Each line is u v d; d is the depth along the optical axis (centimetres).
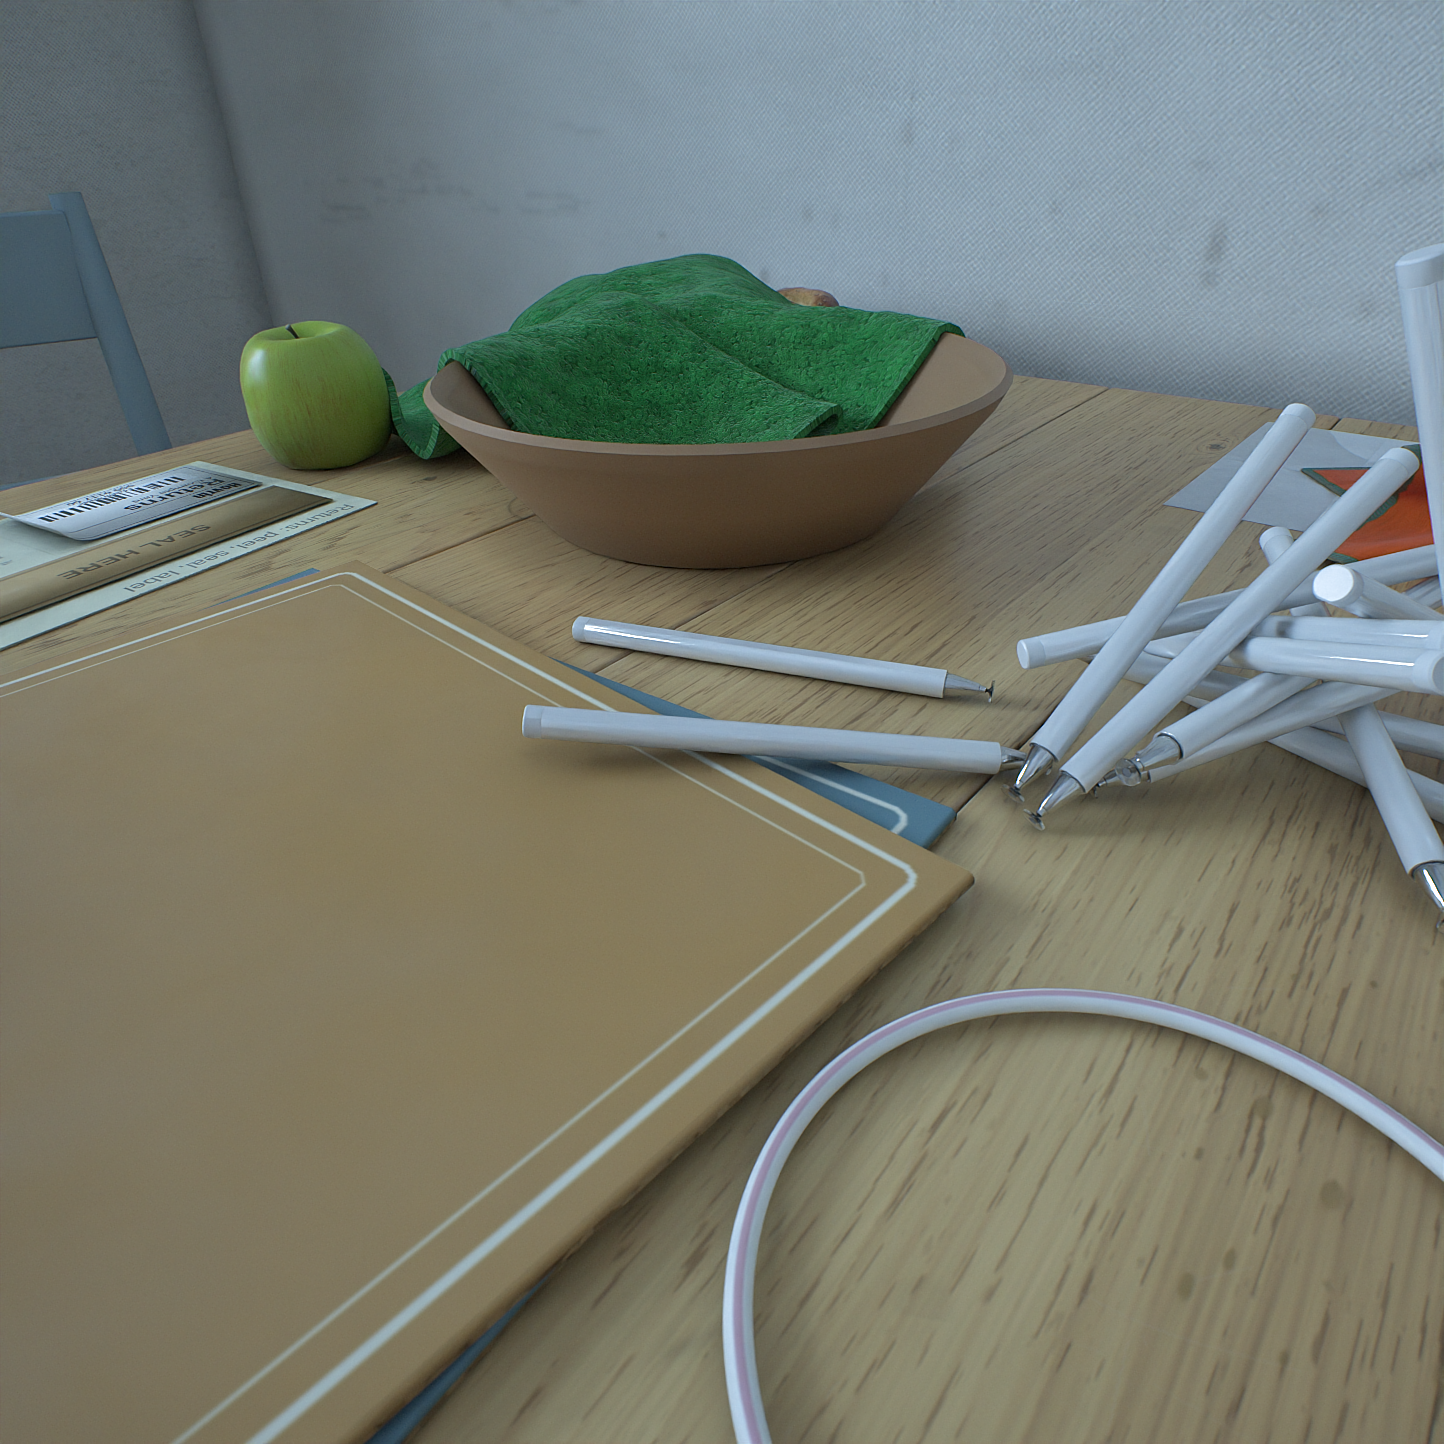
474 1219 16.0
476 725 29.0
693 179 79.8
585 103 83.3
